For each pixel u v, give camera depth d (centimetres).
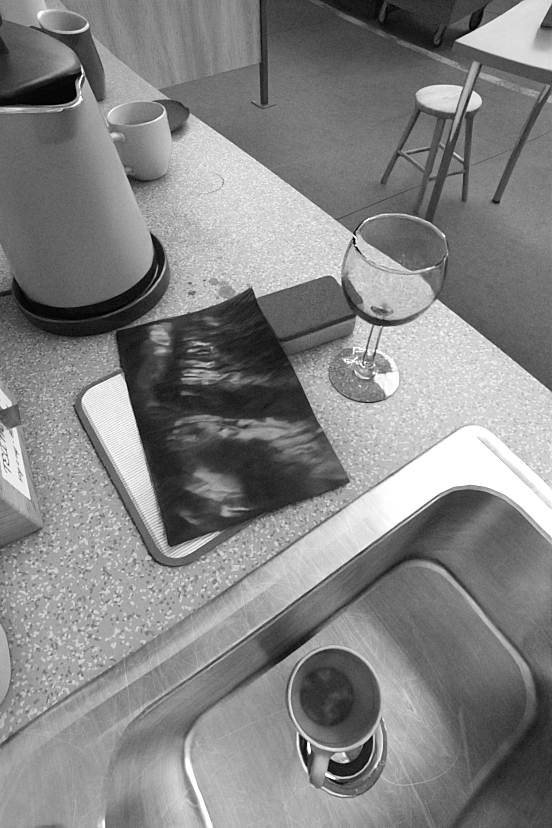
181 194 62.2
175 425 40.2
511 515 37.5
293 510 36.6
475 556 44.5
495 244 200.3
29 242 39.4
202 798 39.3
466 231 205.5
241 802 39.1
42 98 40.7
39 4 81.4
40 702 29.2
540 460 38.9
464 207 216.5
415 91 295.3
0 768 27.3
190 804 38.0
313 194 222.4
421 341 46.7
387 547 39.0
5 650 30.1
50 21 75.8
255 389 42.0
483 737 41.5
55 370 45.0
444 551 47.9
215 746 41.4
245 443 39.0
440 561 49.8
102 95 80.4
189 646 31.0
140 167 61.4
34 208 36.9
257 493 36.9
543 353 164.3
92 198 38.4
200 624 31.6
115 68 89.3
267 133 259.5
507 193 224.5
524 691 43.5
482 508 39.5
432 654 45.6
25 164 34.1
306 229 57.4
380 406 42.2
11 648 31.0
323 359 45.5
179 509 35.4
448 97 187.3
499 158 244.8
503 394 42.9
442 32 327.7
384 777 39.9
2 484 31.2
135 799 30.1
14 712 28.9
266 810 38.8
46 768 27.2
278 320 44.1
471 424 40.9
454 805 39.1
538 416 41.5
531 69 130.5
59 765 27.3
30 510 34.5
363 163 239.4
